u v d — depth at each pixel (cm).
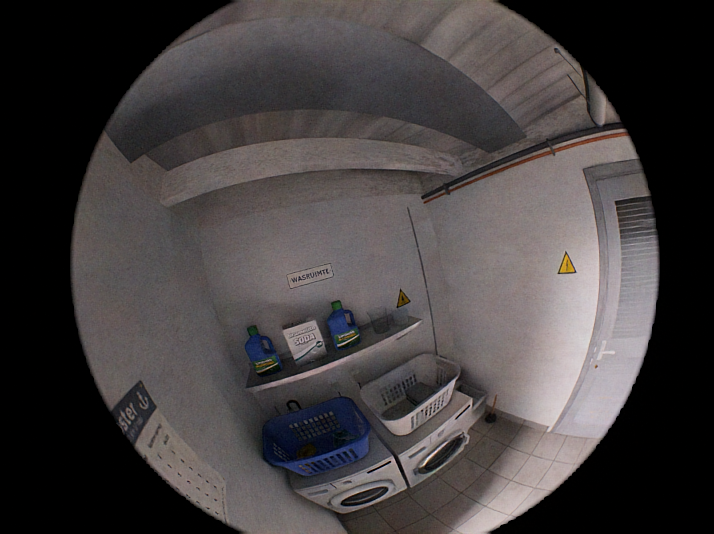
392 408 99.1
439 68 27.5
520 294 95.7
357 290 124.2
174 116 15.8
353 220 125.7
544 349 76.7
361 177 130.3
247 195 95.5
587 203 40.1
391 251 137.4
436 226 155.1
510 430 81.7
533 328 86.6
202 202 81.5
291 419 76.6
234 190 91.5
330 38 16.3
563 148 40.4
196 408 29.3
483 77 30.7
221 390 53.3
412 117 53.8
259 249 98.7
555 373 63.9
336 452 53.2
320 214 116.0
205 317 68.3
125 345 11.2
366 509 45.5
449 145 94.7
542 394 70.2
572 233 54.6
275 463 39.8
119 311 12.4
